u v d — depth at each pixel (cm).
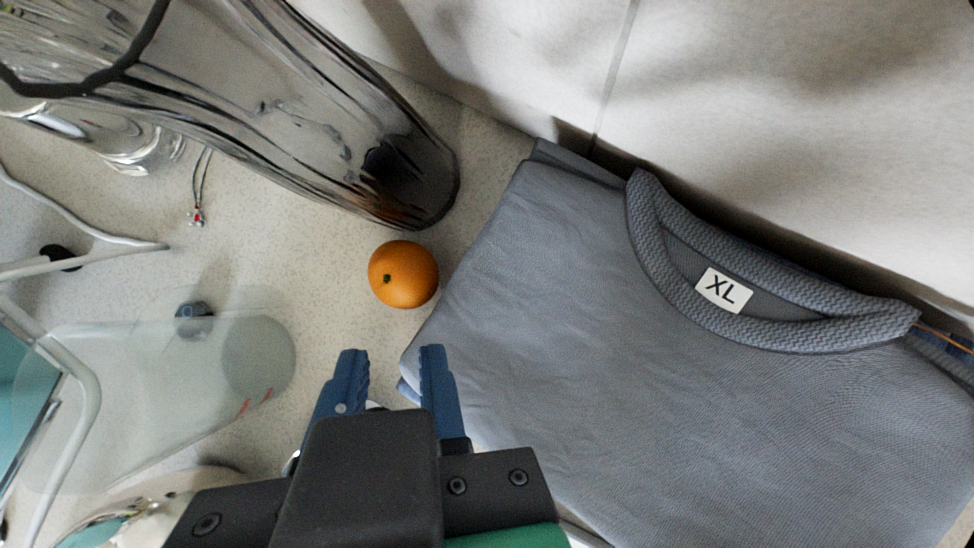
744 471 18.2
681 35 10.7
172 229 33.0
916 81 8.7
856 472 17.2
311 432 7.2
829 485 17.3
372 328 28.8
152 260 33.4
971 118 8.8
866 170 12.2
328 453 6.7
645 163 20.2
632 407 19.5
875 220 14.5
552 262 19.9
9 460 24.6
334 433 7.1
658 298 19.4
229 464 31.3
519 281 20.1
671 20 10.4
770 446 18.0
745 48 10.1
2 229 37.1
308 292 30.0
